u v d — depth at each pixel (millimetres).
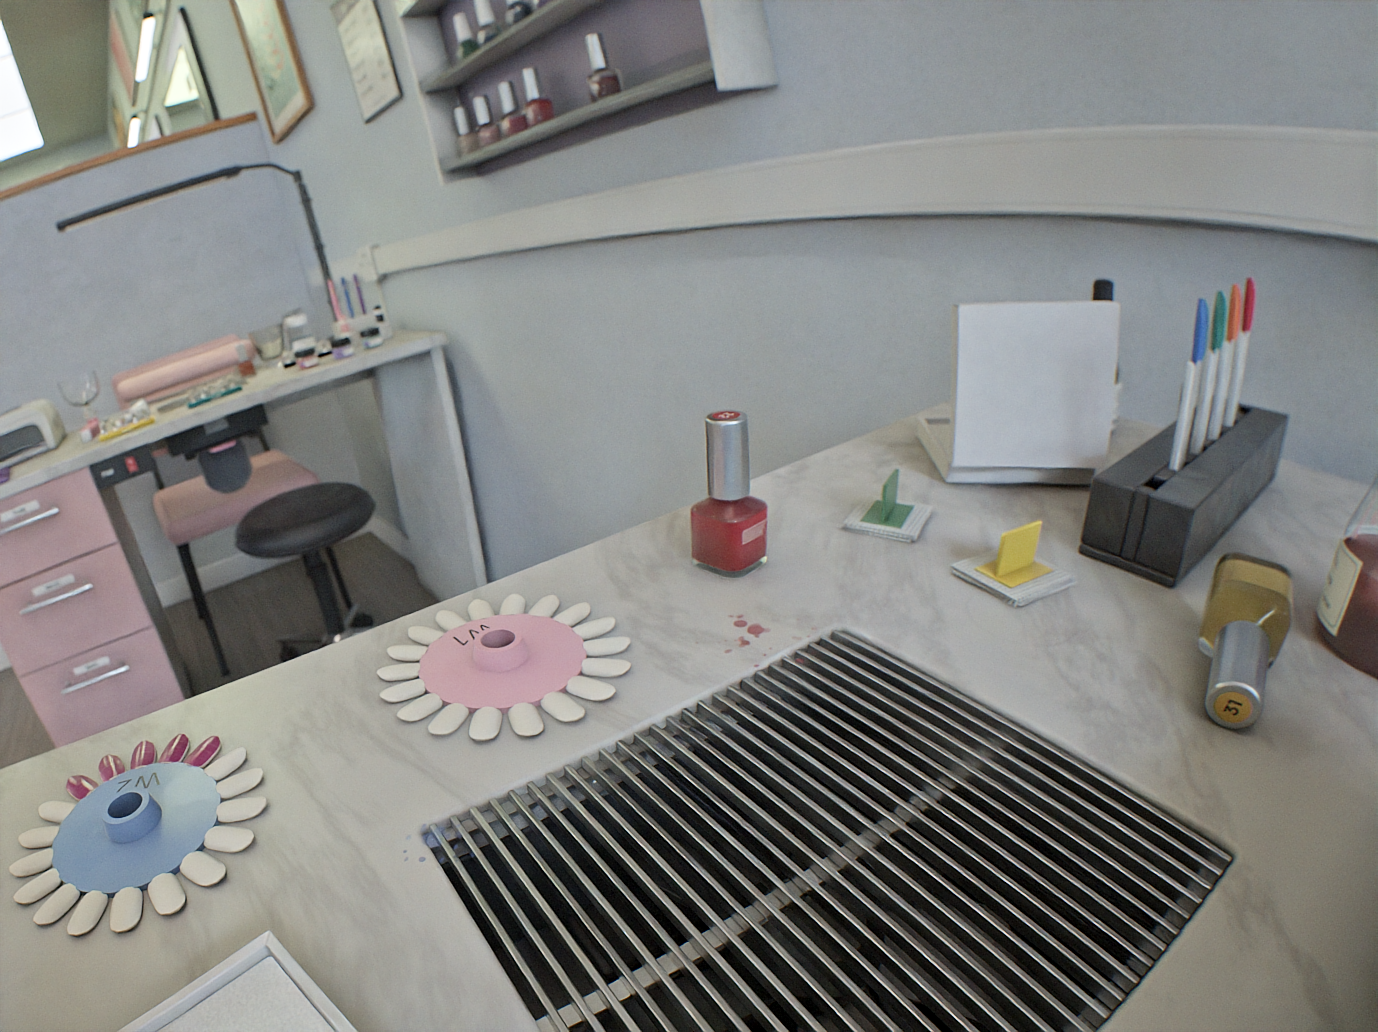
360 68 1205
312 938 214
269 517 1560
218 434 1474
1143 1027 92
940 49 331
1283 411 205
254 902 235
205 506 1789
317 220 1841
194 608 2442
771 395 671
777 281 599
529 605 349
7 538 1333
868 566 281
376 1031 179
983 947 131
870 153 421
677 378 810
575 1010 170
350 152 1447
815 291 559
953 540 273
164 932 234
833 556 298
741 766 275
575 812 229
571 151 803
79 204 1940
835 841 225
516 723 270
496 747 266
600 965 260
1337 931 71
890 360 510
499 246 1037
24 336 2068
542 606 337
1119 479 201
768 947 161
